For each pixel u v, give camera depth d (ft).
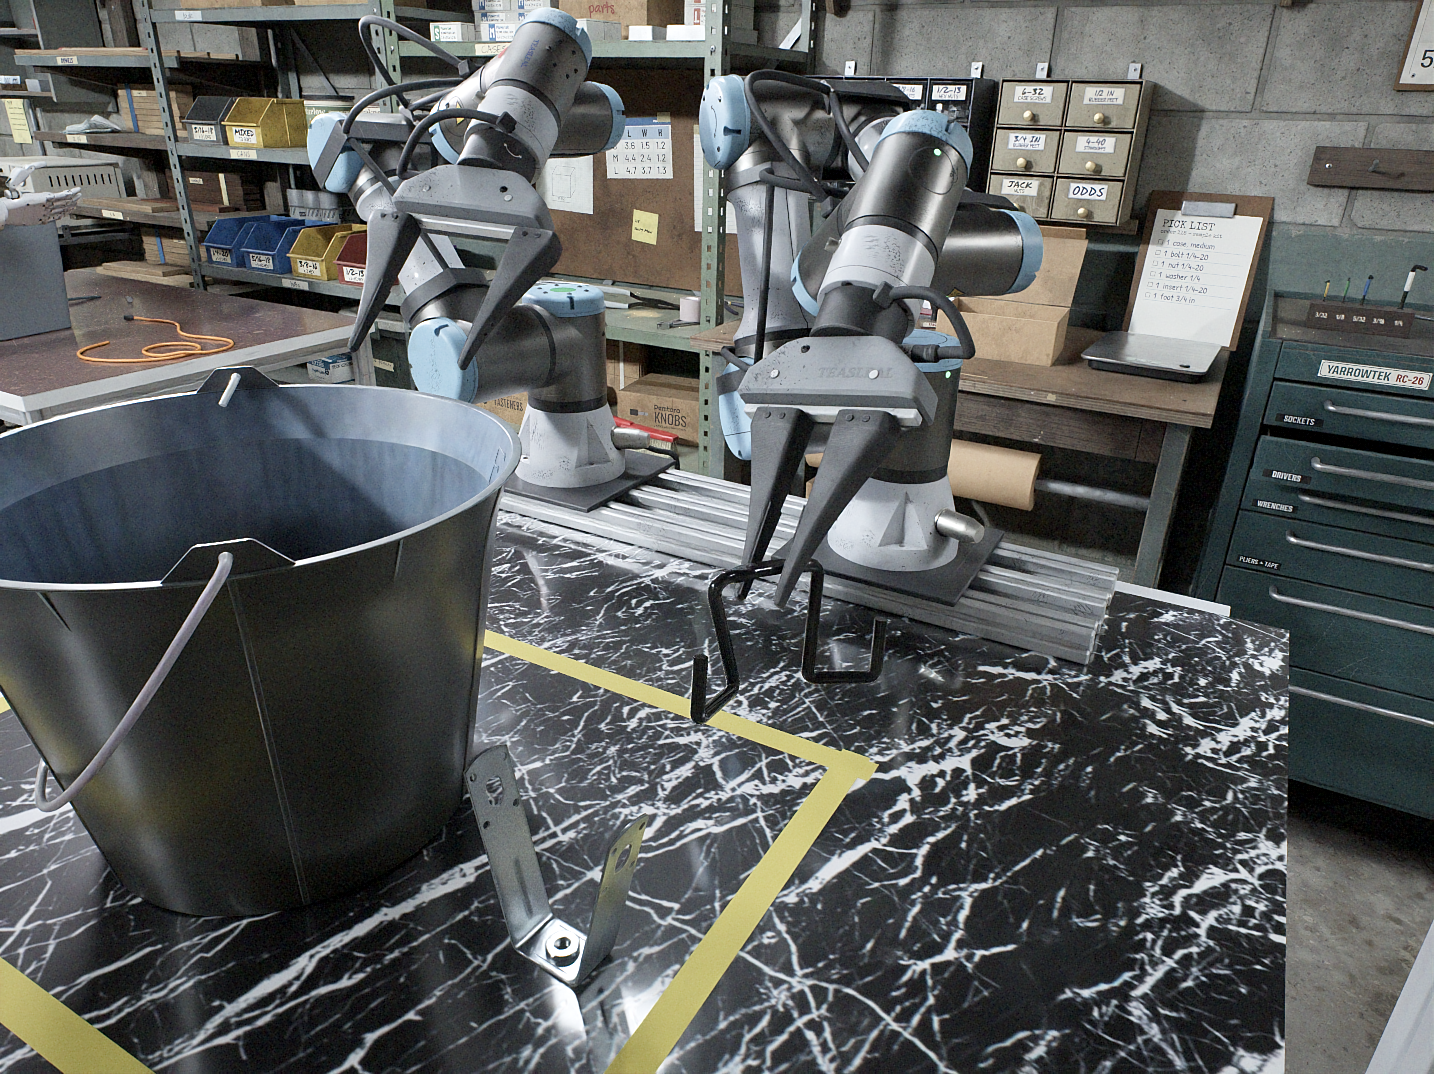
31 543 1.909
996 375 5.787
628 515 3.324
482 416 2.109
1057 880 1.931
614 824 2.047
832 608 2.954
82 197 11.390
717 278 6.823
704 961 1.725
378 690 1.662
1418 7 5.642
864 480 1.759
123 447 2.092
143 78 11.112
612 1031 1.591
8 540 1.854
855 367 1.790
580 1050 1.558
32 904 1.806
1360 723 5.621
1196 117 6.401
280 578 1.419
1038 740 2.361
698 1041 1.579
